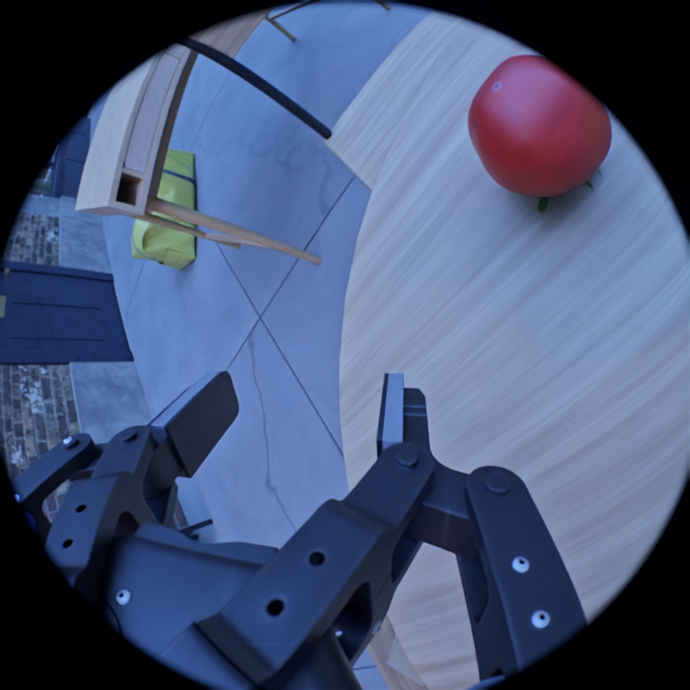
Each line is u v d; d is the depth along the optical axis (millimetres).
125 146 649
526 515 53
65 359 2153
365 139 556
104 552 50
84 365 2237
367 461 220
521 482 60
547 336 153
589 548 138
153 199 777
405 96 504
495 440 169
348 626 59
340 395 236
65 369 2138
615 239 133
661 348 122
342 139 590
